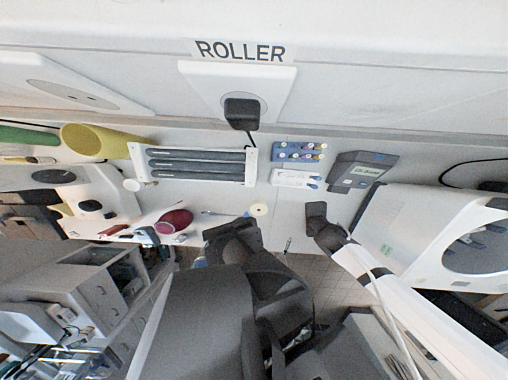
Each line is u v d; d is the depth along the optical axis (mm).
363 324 1835
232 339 55
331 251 241
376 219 299
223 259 151
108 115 238
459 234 194
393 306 149
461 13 50
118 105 123
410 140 279
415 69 67
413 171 319
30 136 272
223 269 84
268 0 50
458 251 278
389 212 273
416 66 64
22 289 660
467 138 239
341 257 220
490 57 58
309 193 351
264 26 53
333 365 50
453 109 104
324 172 327
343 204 362
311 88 88
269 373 65
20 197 216
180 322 50
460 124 133
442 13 50
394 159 239
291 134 290
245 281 78
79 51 68
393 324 119
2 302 618
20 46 67
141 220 406
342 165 276
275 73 69
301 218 385
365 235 323
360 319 1894
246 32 55
